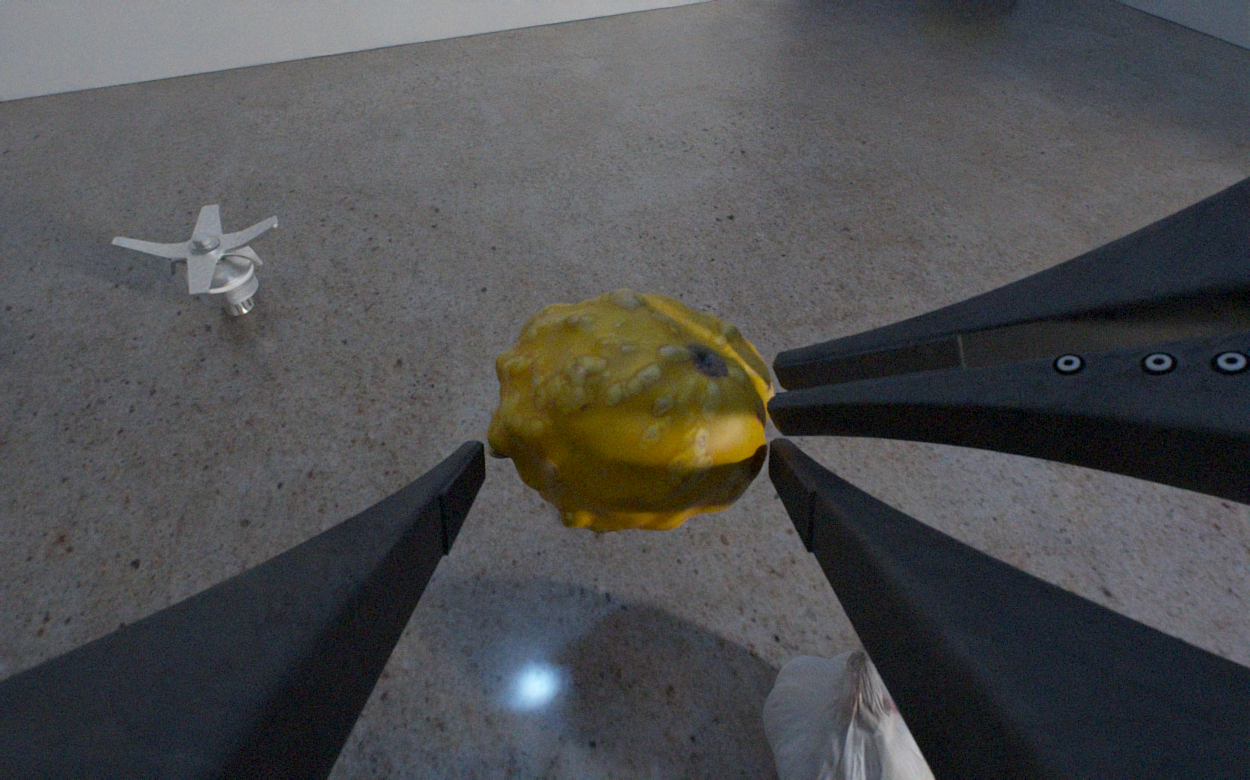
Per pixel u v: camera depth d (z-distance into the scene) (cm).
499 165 48.3
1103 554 26.8
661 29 67.2
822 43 64.6
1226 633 24.6
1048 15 70.1
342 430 31.2
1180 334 11.7
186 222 43.2
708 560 26.6
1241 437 9.3
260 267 39.9
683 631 24.6
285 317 36.8
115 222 43.2
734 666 23.8
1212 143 50.7
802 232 42.5
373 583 9.5
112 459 30.1
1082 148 50.2
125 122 52.9
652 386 13.4
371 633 9.4
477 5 64.3
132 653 7.5
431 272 39.6
